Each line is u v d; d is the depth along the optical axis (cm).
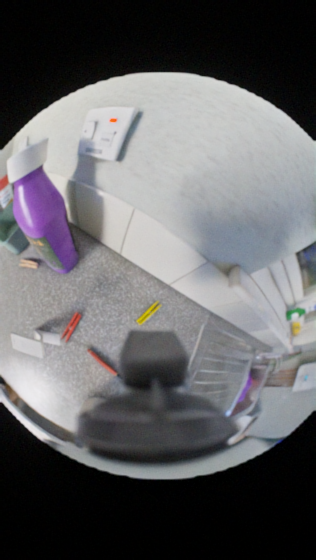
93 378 16.0
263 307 17.6
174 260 23.0
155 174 11.1
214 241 16.4
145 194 14.1
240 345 37.2
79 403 10.6
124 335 23.1
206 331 32.2
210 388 25.8
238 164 6.4
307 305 25.4
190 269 23.3
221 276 21.0
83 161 10.0
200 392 24.1
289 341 33.1
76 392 12.1
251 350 39.9
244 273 16.9
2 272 9.9
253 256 14.8
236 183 8.4
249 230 12.1
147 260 26.6
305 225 5.8
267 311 18.4
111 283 25.8
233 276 16.8
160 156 8.8
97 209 18.5
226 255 17.4
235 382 30.5
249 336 42.2
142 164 10.2
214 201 11.5
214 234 15.4
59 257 15.4
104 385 16.3
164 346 5.2
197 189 11.2
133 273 29.0
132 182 12.9
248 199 9.1
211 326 33.4
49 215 8.5
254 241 12.9
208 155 7.1
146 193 13.9
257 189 7.5
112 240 25.3
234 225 12.8
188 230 16.8
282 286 29.5
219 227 14.1
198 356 28.2
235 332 38.2
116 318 23.7
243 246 14.5
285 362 74.4
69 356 15.7
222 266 19.7
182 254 20.8
